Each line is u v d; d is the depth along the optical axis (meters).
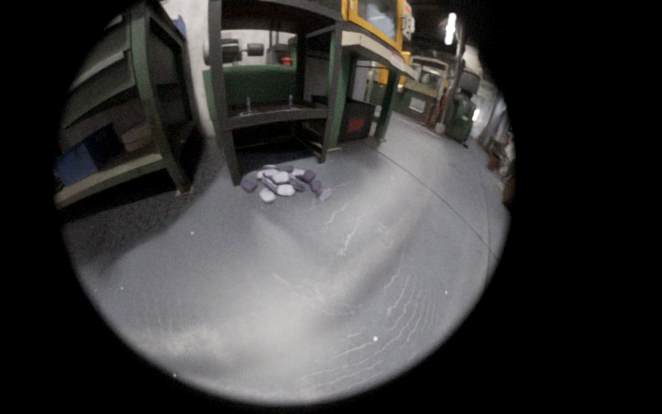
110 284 0.158
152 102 0.300
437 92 1.838
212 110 0.734
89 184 0.269
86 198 0.401
